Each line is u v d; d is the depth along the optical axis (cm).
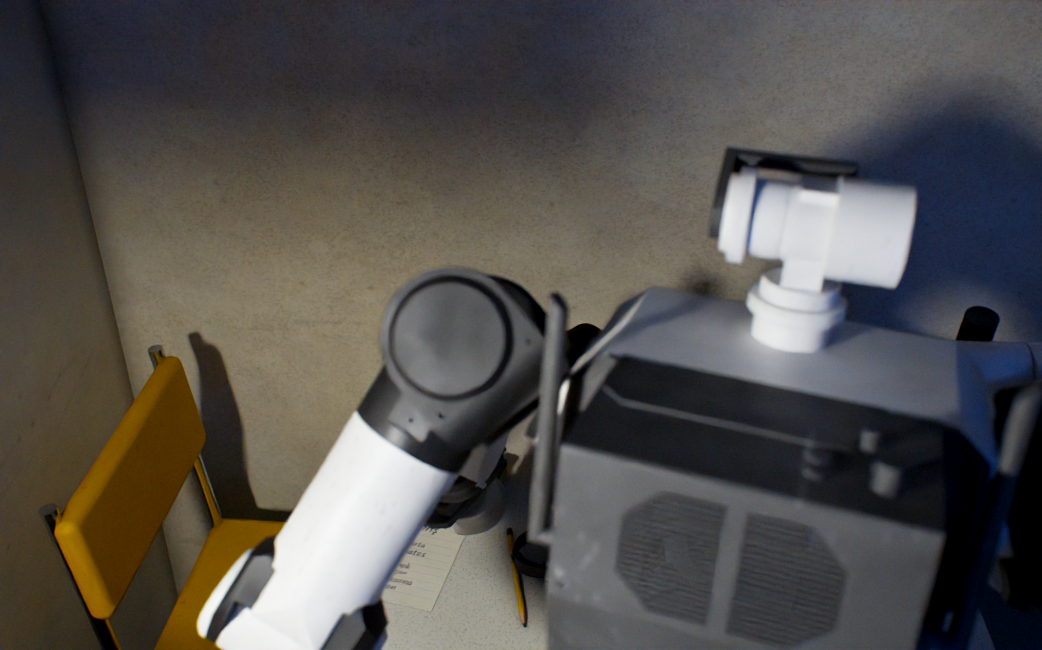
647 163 161.9
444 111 159.2
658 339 73.2
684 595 61.1
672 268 171.5
